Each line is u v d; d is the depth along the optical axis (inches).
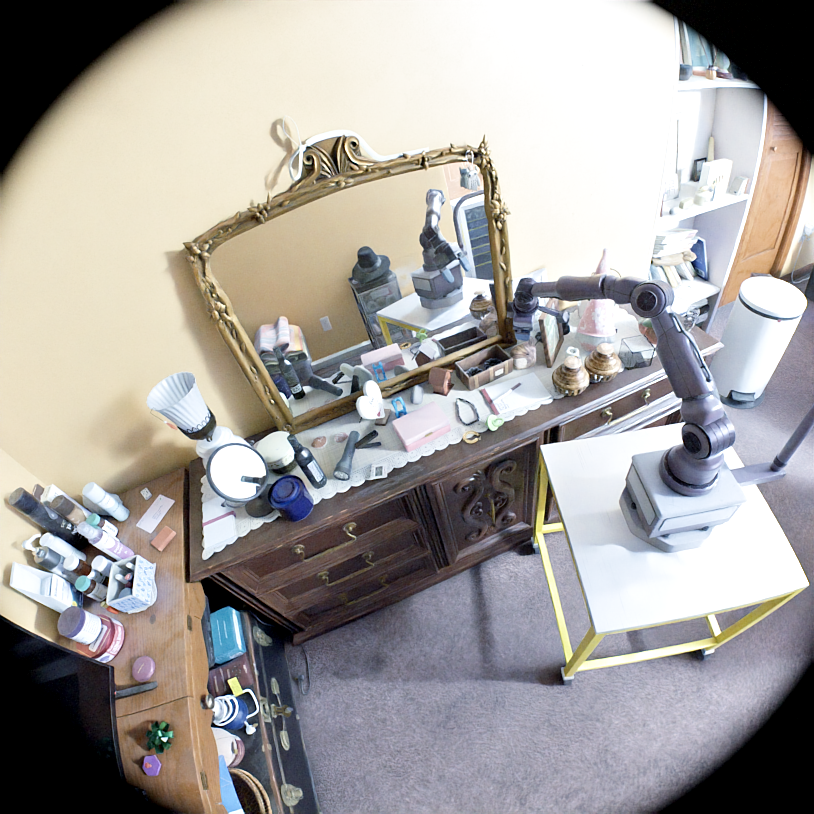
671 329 30.21
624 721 49.84
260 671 53.61
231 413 54.23
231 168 36.16
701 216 72.72
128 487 55.71
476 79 38.17
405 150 40.69
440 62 36.11
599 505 41.94
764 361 71.41
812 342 86.76
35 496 45.38
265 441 50.12
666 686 51.45
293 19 29.94
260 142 35.63
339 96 35.37
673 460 33.57
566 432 54.07
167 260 39.26
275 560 49.27
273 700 53.05
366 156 39.80
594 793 44.69
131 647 38.86
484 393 53.36
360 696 58.56
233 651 52.23
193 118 32.33
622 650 56.00
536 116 42.63
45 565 40.83
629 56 40.75
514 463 53.31
